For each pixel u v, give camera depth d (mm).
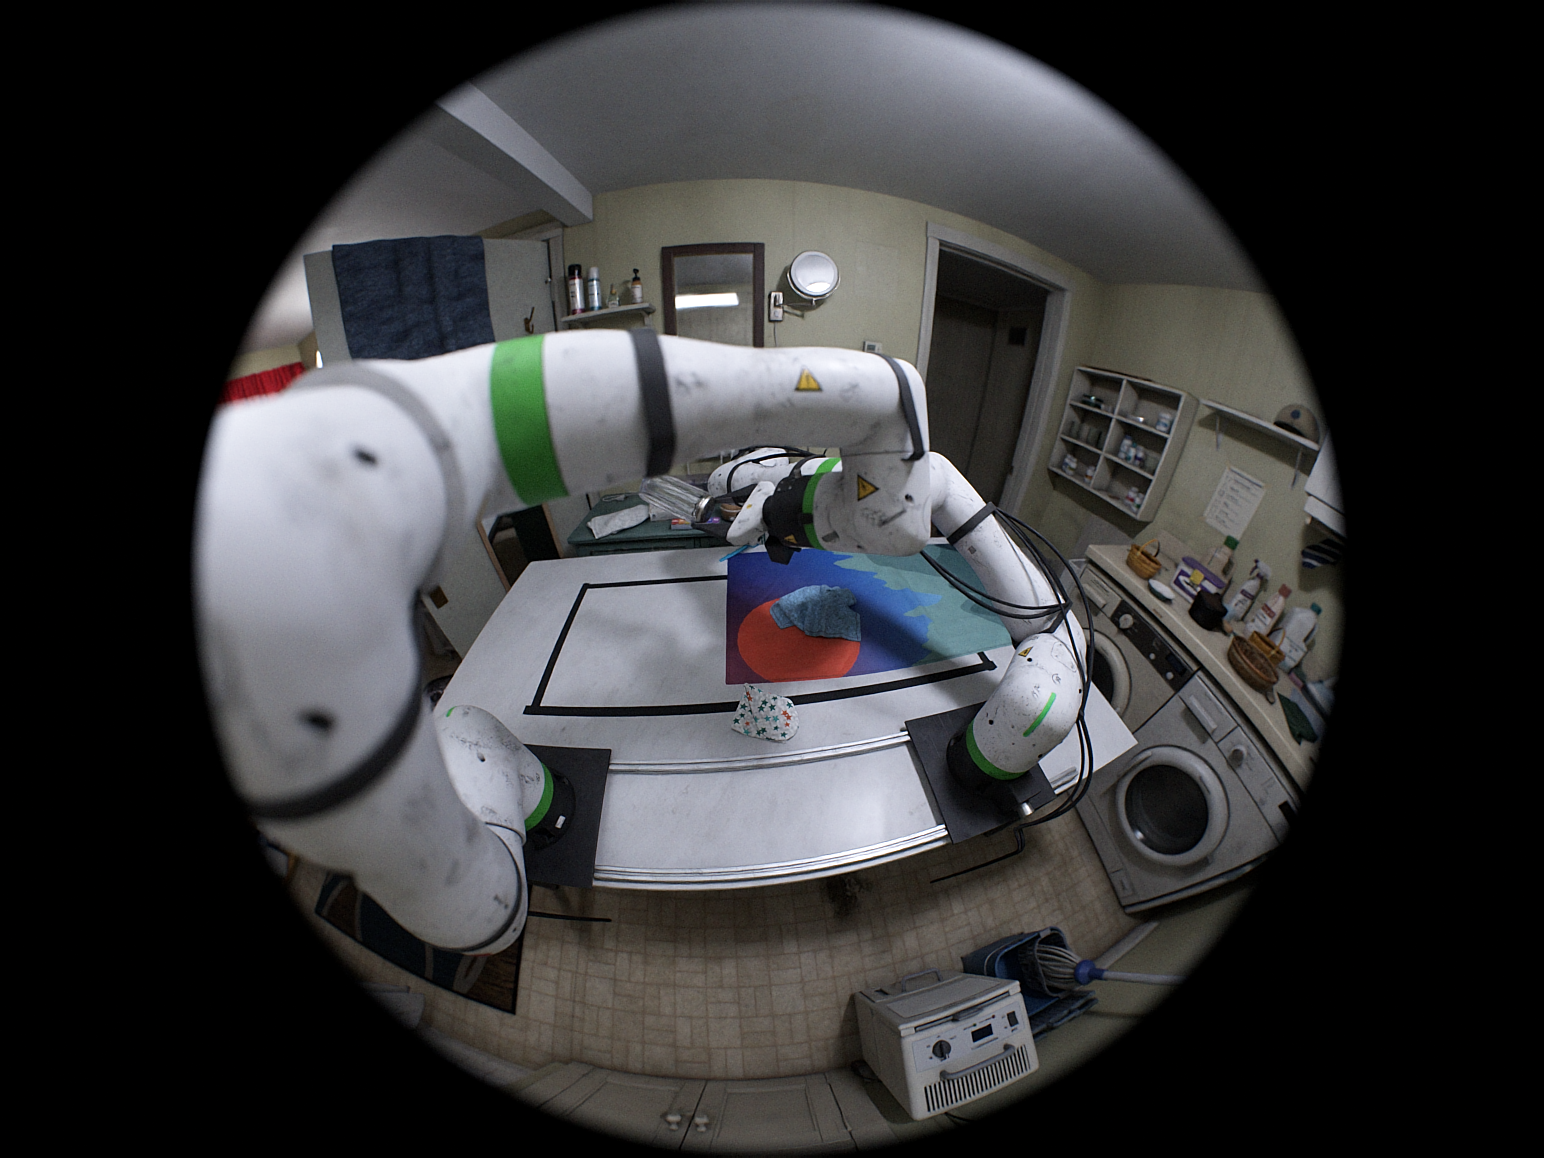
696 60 229
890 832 444
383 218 331
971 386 2563
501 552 1172
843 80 289
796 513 403
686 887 375
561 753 515
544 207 614
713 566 1074
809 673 729
